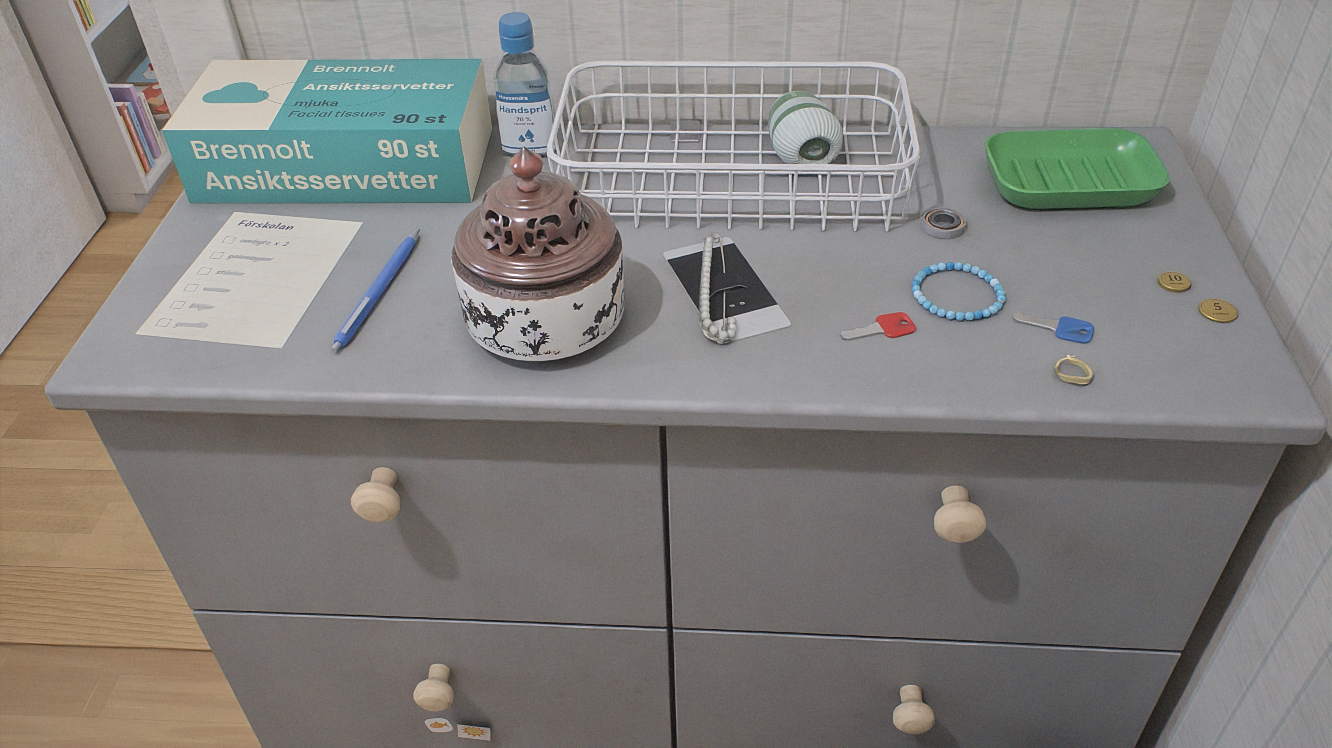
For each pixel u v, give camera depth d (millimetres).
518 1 892
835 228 821
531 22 844
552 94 946
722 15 888
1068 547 780
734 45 904
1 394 1982
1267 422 663
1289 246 757
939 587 820
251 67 899
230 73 892
